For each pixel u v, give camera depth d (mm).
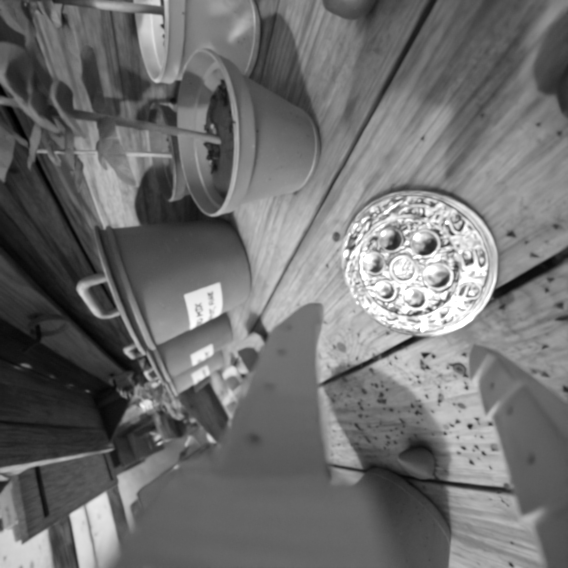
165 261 206
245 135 92
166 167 224
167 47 115
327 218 162
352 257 151
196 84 116
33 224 240
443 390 131
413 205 108
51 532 1224
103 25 142
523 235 81
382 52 97
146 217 307
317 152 142
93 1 103
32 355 398
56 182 225
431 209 102
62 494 728
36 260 274
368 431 203
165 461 2840
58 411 453
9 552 933
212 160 155
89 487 915
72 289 349
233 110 84
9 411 313
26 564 988
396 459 184
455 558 162
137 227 219
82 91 164
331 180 150
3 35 131
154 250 203
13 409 323
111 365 570
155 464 2773
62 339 376
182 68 136
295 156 127
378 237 132
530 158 72
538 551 108
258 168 111
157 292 198
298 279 212
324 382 252
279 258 225
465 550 151
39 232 251
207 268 235
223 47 135
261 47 151
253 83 100
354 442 227
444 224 100
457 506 146
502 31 65
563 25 55
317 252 181
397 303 136
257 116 97
